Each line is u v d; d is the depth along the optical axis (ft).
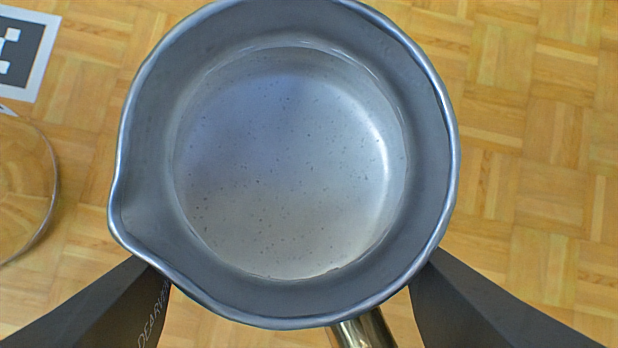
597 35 1.485
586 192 1.386
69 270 1.264
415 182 0.352
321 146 0.568
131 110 0.306
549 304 1.318
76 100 1.352
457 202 1.358
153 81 0.318
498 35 1.465
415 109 0.349
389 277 0.323
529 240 1.349
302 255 0.556
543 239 1.352
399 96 0.357
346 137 0.570
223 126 0.561
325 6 0.332
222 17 0.326
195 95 0.545
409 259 0.323
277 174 0.561
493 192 1.370
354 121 0.572
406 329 1.284
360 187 0.567
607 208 1.380
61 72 1.365
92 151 1.327
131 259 0.353
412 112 0.351
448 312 0.325
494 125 1.409
